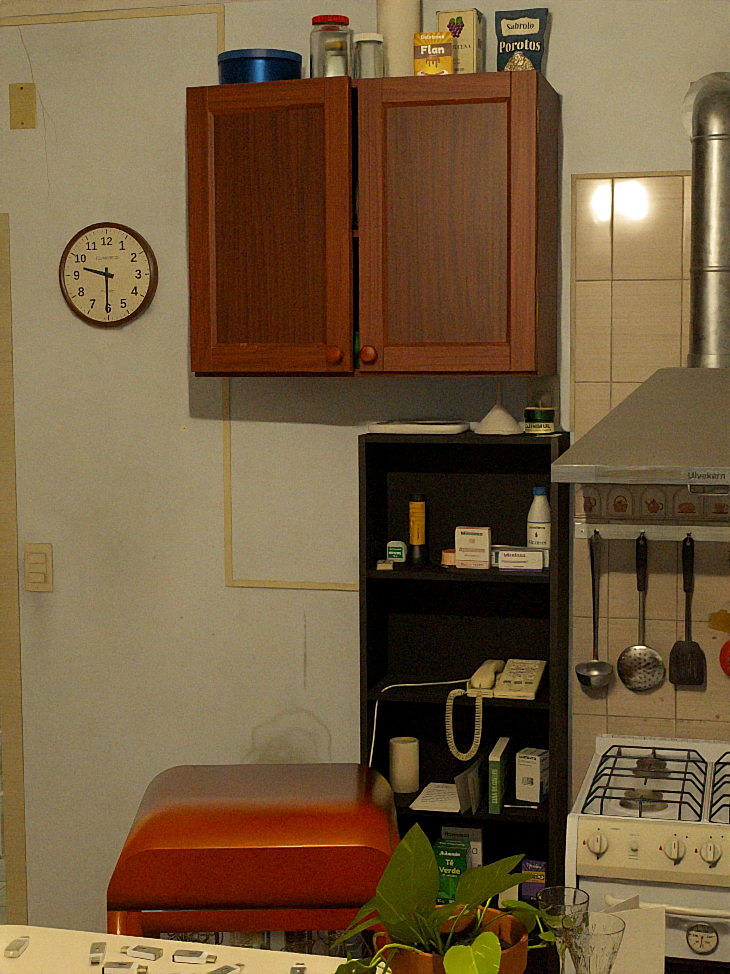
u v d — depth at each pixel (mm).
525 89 3076
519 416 3481
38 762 3861
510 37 3323
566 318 3435
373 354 3170
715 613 3410
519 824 3559
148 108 3634
